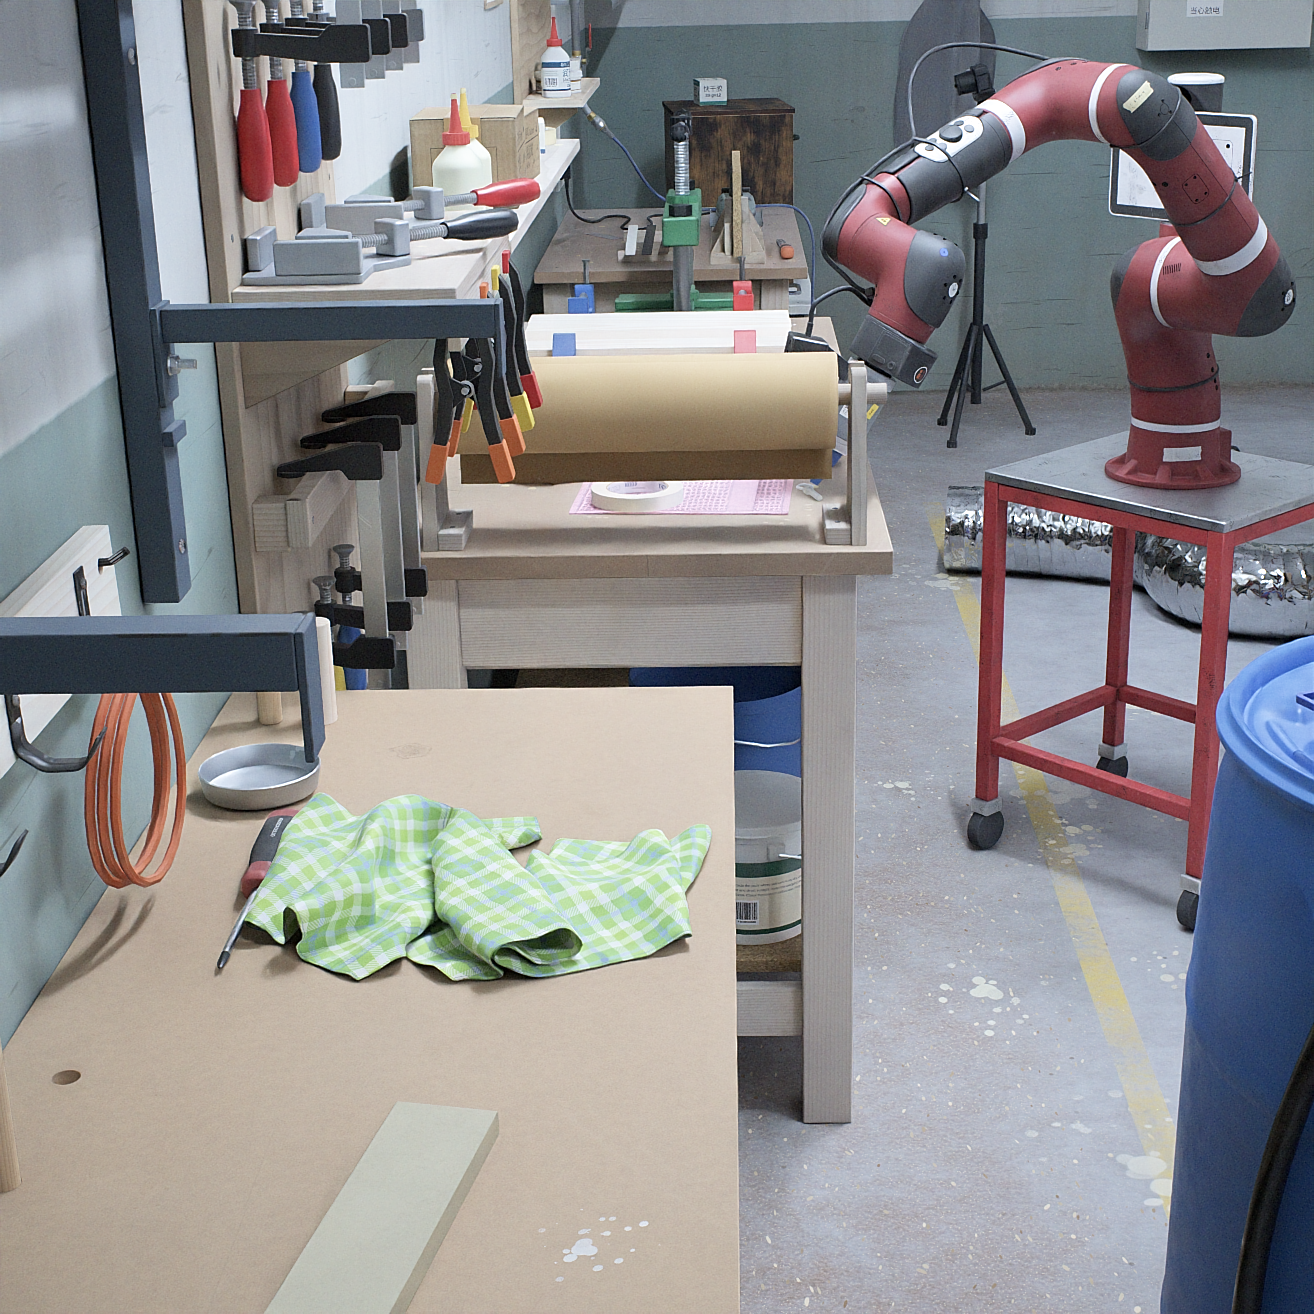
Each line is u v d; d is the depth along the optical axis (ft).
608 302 14.906
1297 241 22.212
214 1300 3.374
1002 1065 9.411
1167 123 8.902
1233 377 22.716
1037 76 9.193
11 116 4.286
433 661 8.336
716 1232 3.518
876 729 13.359
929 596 15.961
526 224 8.788
